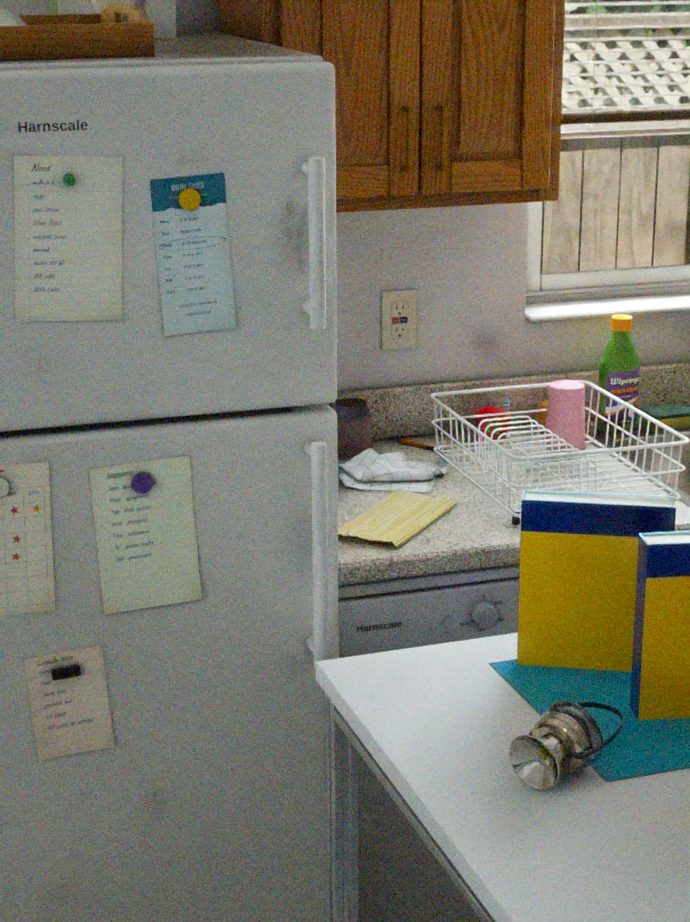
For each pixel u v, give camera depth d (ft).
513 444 10.146
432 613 8.725
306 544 7.871
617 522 7.226
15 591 7.508
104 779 7.920
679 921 5.561
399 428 10.510
